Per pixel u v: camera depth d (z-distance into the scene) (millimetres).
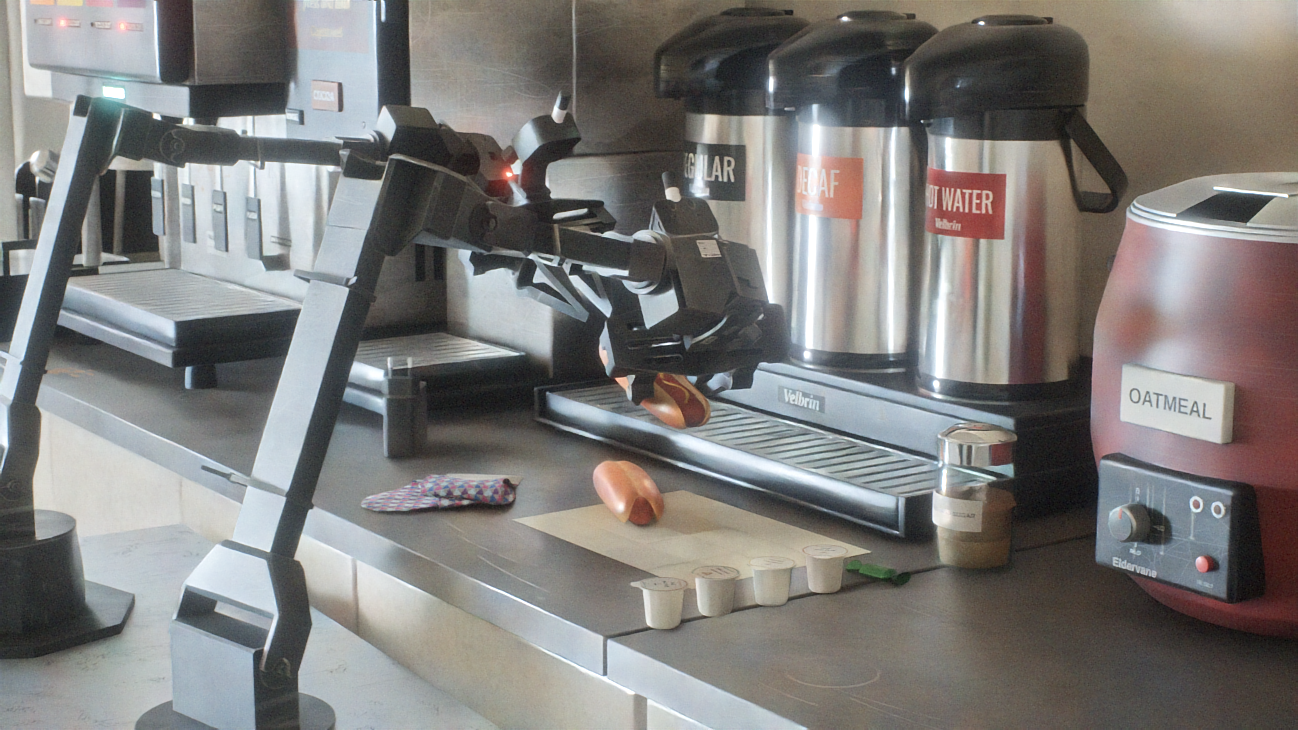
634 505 1776
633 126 2282
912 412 1889
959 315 1842
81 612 1812
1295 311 1387
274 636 1290
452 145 1950
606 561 1688
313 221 2430
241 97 2320
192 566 1984
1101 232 2019
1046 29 1803
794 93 1930
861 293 1972
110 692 1640
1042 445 1808
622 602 1580
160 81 2274
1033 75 1789
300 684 1660
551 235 1454
